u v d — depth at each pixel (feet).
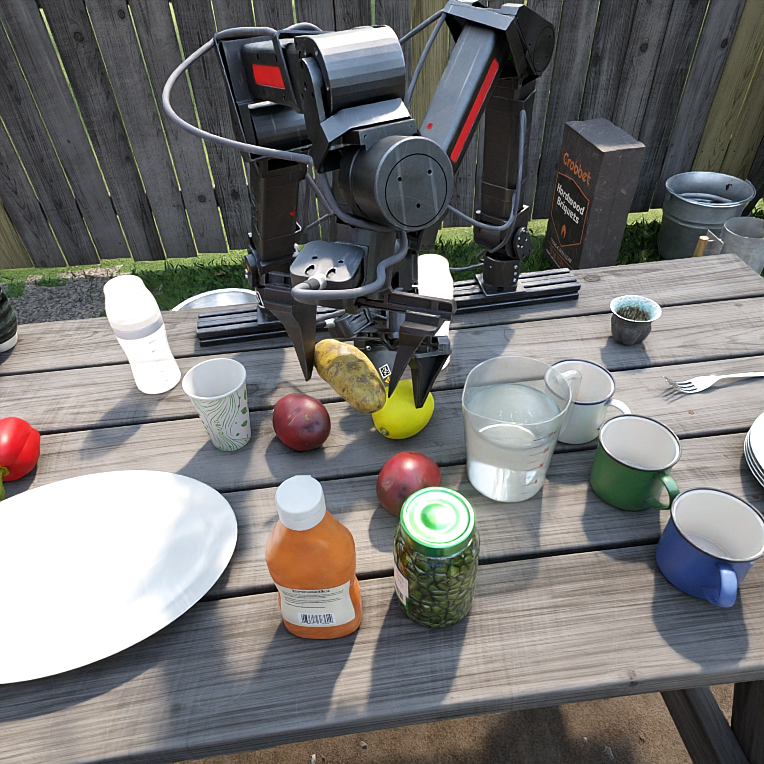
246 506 2.430
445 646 1.970
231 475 2.558
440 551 1.740
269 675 1.926
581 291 3.503
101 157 7.773
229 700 1.876
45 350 3.290
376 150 1.350
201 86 7.370
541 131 8.213
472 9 2.300
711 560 1.917
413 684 1.885
